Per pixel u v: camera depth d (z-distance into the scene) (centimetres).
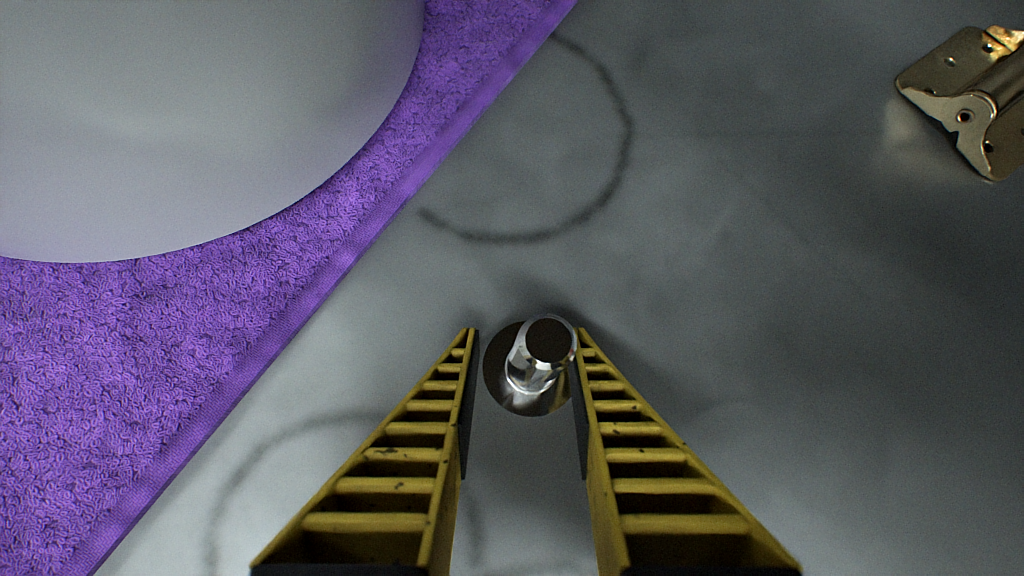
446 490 10.2
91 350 17.4
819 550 17.7
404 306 19.1
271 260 18.8
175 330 17.8
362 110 17.7
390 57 17.5
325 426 17.6
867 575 17.6
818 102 23.4
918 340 20.3
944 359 20.2
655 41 23.7
